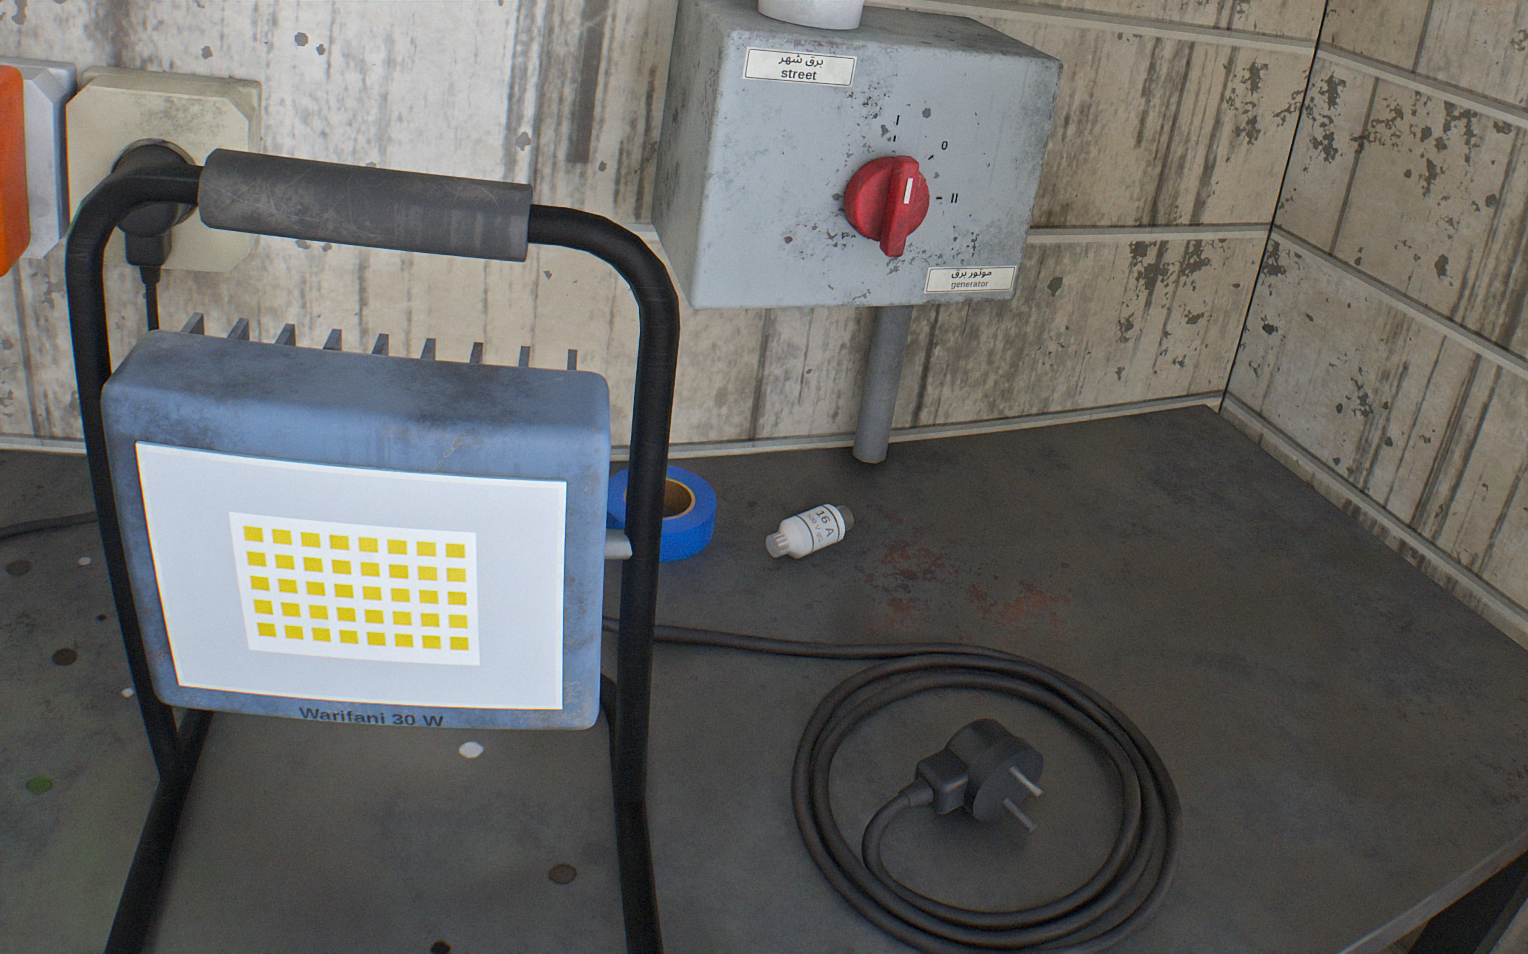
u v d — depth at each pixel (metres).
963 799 0.344
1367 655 0.484
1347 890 0.329
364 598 0.241
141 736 0.269
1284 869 0.339
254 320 0.434
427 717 0.255
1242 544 0.578
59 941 0.182
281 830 0.258
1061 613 0.491
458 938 0.245
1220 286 0.741
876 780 0.361
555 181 0.496
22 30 0.356
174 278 0.411
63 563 0.328
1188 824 0.360
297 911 0.232
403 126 0.454
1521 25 0.583
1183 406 0.754
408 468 0.240
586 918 0.268
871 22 0.500
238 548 0.225
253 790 0.269
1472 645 0.498
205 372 0.229
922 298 0.492
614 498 0.481
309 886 0.242
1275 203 0.748
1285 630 0.500
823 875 0.310
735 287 0.443
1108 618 0.492
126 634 0.237
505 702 0.262
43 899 0.192
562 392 0.274
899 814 0.331
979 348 0.648
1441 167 0.625
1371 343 0.657
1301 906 0.321
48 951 0.177
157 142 0.385
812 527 0.495
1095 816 0.360
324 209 0.237
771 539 0.485
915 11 0.566
